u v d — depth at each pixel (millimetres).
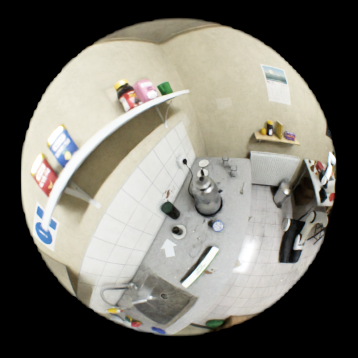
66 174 112
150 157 575
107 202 379
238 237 442
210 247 476
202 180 481
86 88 166
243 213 523
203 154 1311
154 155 600
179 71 636
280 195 871
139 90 320
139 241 530
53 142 85
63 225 167
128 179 466
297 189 754
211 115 966
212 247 437
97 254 279
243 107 700
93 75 150
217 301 440
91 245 266
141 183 538
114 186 409
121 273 368
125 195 456
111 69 208
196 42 249
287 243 461
